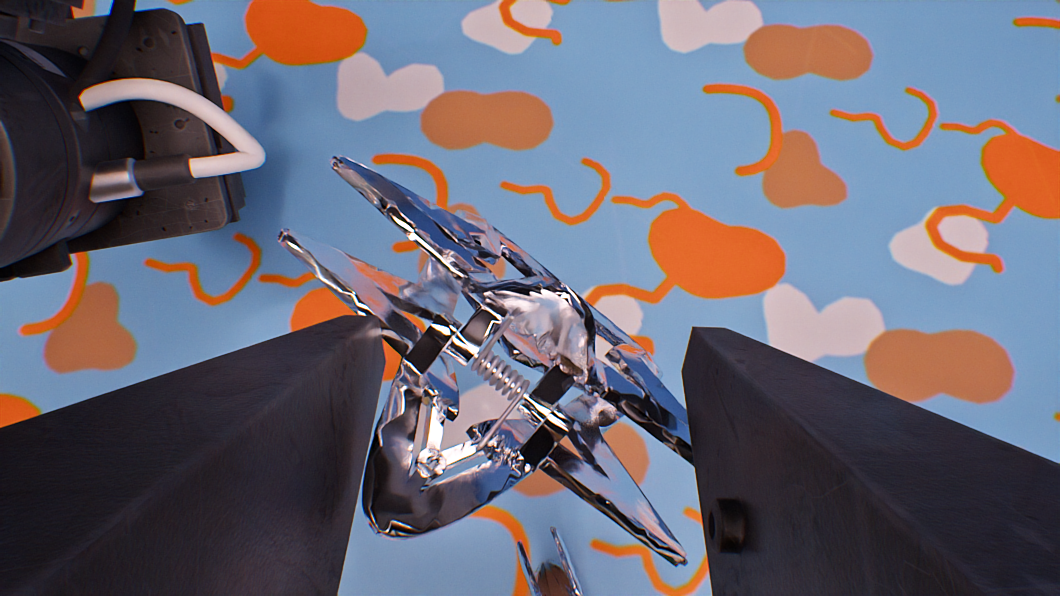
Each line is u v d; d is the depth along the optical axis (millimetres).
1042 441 392
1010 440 392
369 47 465
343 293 121
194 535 55
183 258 421
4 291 414
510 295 104
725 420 95
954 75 461
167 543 51
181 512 53
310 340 97
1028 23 473
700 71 461
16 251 193
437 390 114
